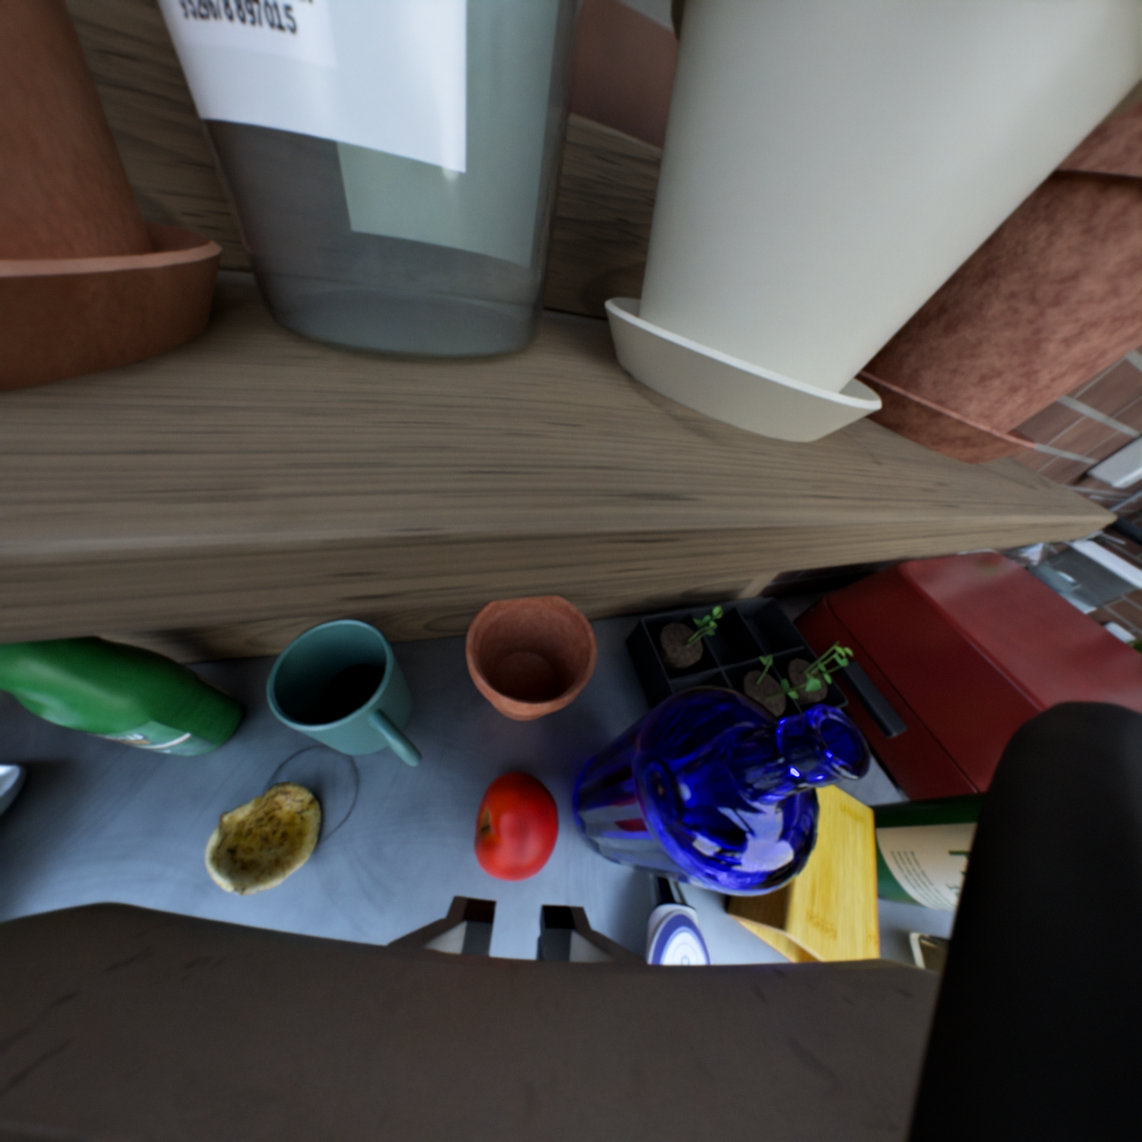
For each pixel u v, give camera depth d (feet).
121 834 0.586
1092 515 0.449
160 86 0.267
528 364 0.299
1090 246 0.282
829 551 0.253
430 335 0.312
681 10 0.203
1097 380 1.140
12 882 0.506
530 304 0.512
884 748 1.249
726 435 0.275
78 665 0.468
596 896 0.696
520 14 0.321
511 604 0.924
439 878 0.666
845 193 0.175
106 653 0.504
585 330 0.461
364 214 0.380
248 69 0.275
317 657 0.743
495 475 0.166
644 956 0.638
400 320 0.334
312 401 0.184
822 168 0.171
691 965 0.204
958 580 1.284
